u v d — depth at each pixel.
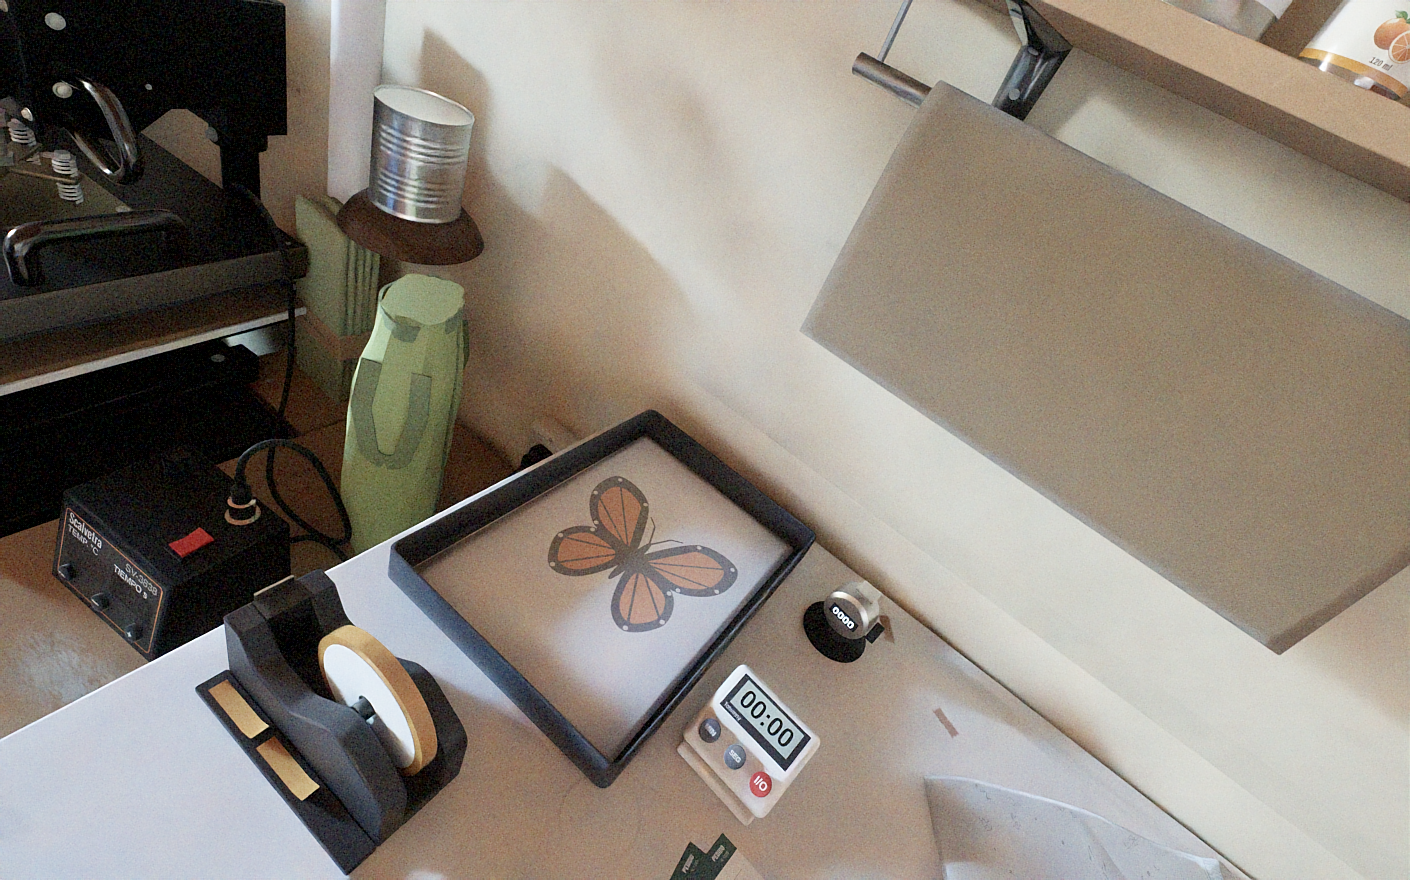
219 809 0.359
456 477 0.907
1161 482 0.434
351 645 0.351
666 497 0.671
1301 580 0.411
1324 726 0.527
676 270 0.706
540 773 0.434
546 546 0.567
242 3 0.745
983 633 0.659
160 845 0.339
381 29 0.759
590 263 0.765
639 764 0.463
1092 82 0.466
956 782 0.546
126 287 0.662
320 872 0.354
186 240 0.702
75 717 0.365
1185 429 0.418
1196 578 0.441
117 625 0.596
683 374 0.749
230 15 0.742
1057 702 0.643
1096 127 0.473
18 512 0.657
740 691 0.492
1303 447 0.390
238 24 0.753
